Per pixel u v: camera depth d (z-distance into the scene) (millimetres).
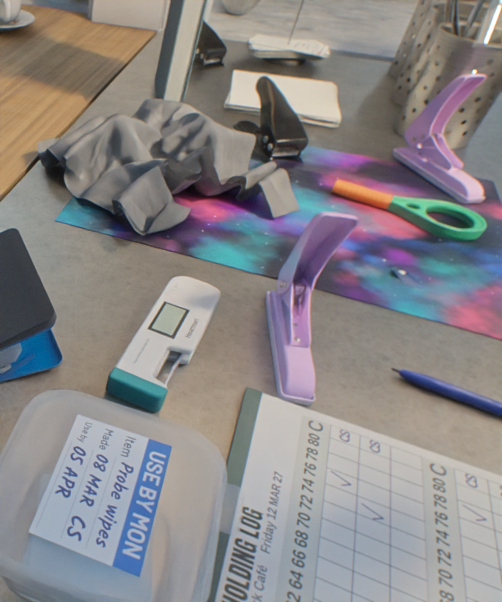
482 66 680
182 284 497
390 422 412
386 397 429
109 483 295
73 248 568
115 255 560
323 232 439
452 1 708
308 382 417
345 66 993
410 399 428
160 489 292
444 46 701
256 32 1138
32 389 429
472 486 368
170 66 748
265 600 312
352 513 352
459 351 468
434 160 678
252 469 374
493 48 665
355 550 334
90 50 1036
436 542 339
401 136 780
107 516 281
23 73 942
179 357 442
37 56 1006
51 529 275
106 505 285
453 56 693
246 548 334
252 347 467
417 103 748
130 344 441
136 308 501
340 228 427
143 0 1110
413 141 702
